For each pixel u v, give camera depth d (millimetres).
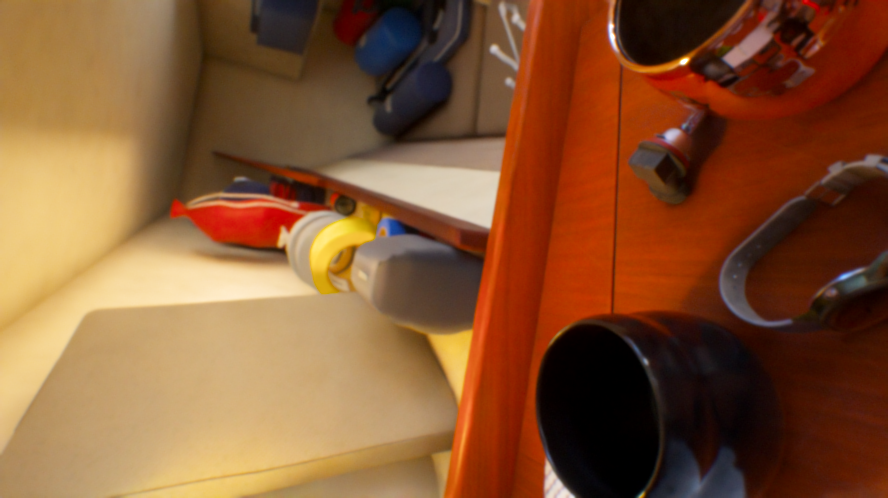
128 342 430
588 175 349
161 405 371
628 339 184
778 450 182
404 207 506
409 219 474
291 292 928
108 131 797
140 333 443
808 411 198
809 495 194
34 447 325
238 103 1863
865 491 178
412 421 392
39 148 549
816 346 199
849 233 194
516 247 367
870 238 188
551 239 379
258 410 379
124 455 328
